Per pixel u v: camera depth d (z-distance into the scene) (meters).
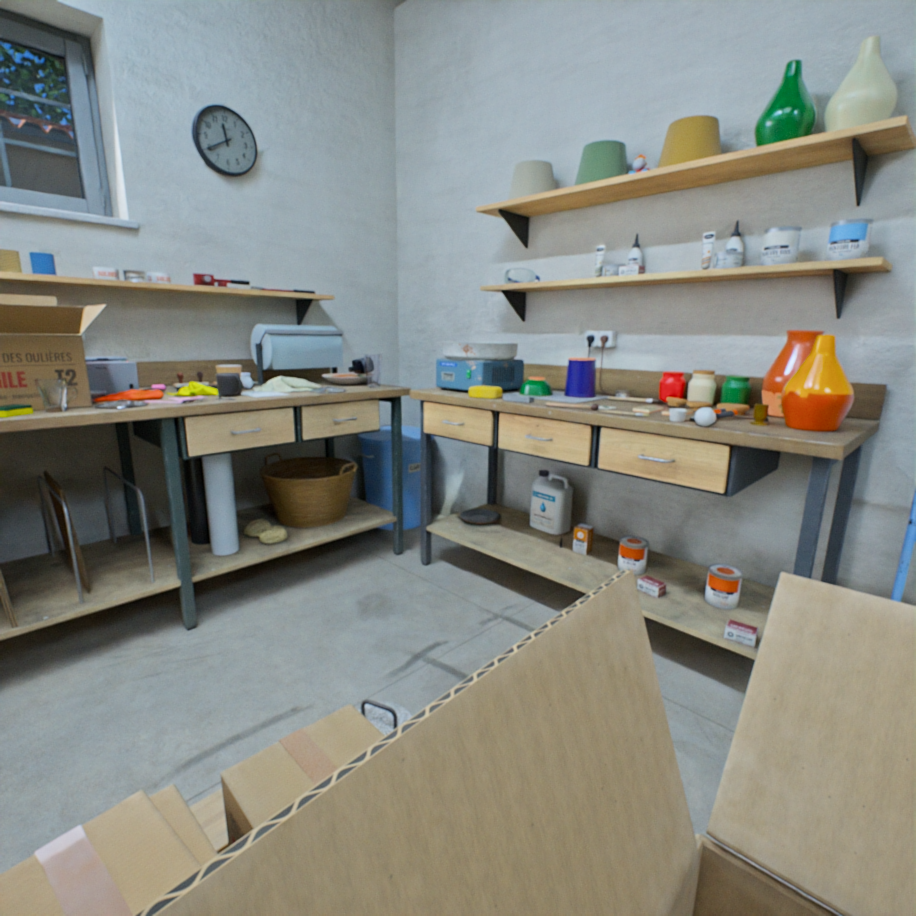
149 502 2.562
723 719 1.627
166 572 2.080
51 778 1.379
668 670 1.863
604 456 1.820
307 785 0.918
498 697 0.122
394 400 2.602
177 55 2.328
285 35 2.636
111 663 1.858
